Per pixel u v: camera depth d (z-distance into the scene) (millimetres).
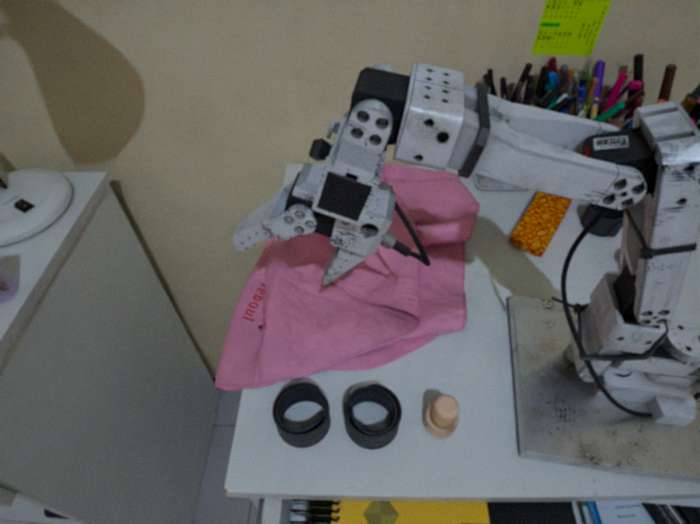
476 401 386
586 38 492
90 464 583
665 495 332
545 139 241
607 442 346
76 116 581
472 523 346
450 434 358
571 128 237
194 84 546
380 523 346
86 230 573
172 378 861
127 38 502
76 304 554
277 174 653
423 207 544
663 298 263
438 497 333
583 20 477
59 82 544
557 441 347
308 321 435
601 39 492
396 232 494
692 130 198
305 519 408
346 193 236
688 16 468
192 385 971
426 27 489
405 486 338
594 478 341
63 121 587
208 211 713
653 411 359
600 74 512
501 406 383
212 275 841
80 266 561
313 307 448
